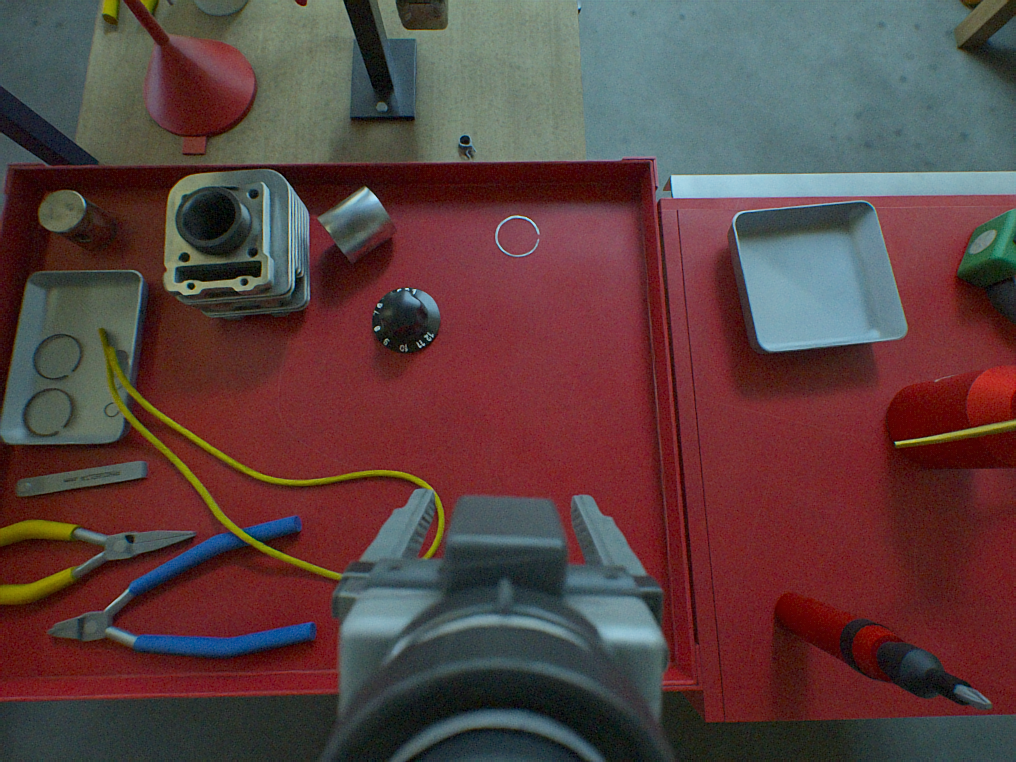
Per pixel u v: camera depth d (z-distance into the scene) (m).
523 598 0.108
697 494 0.405
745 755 1.113
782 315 0.425
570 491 0.394
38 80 1.439
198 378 0.409
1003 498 0.407
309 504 0.390
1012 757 1.117
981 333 0.434
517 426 0.404
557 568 0.118
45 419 0.399
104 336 0.410
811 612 0.347
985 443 0.338
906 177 0.478
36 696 0.336
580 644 0.092
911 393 0.402
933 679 0.255
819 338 0.422
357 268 0.430
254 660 0.368
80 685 0.352
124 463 0.390
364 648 0.115
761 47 1.487
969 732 1.126
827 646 0.326
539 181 0.444
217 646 0.357
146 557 0.381
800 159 1.413
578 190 0.447
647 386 0.412
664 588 0.381
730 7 1.515
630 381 0.412
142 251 0.431
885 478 0.409
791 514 0.402
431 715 0.087
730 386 0.423
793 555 0.396
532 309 0.424
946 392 0.366
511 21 0.542
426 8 0.417
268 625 0.373
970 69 1.479
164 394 0.406
